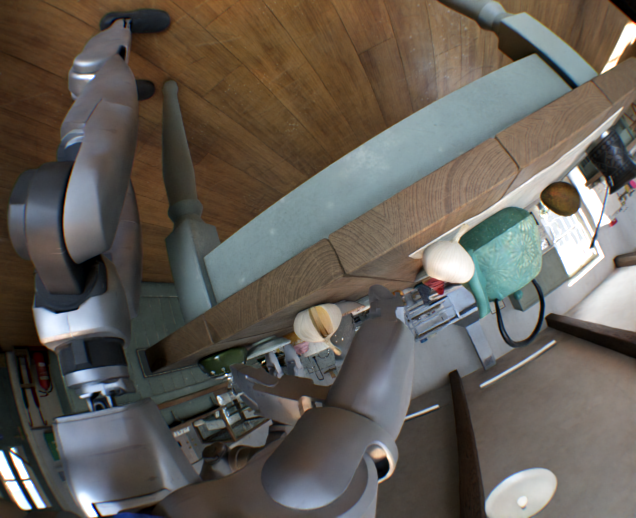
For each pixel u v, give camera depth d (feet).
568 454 3.268
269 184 4.544
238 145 3.373
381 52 2.760
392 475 7.795
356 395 0.395
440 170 0.660
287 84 2.781
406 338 0.508
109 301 0.660
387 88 3.453
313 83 2.919
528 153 0.556
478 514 3.113
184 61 1.902
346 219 1.018
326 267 0.759
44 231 0.404
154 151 2.703
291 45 2.280
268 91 2.765
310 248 0.787
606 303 8.524
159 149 2.723
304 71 2.690
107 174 0.549
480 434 7.512
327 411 0.355
